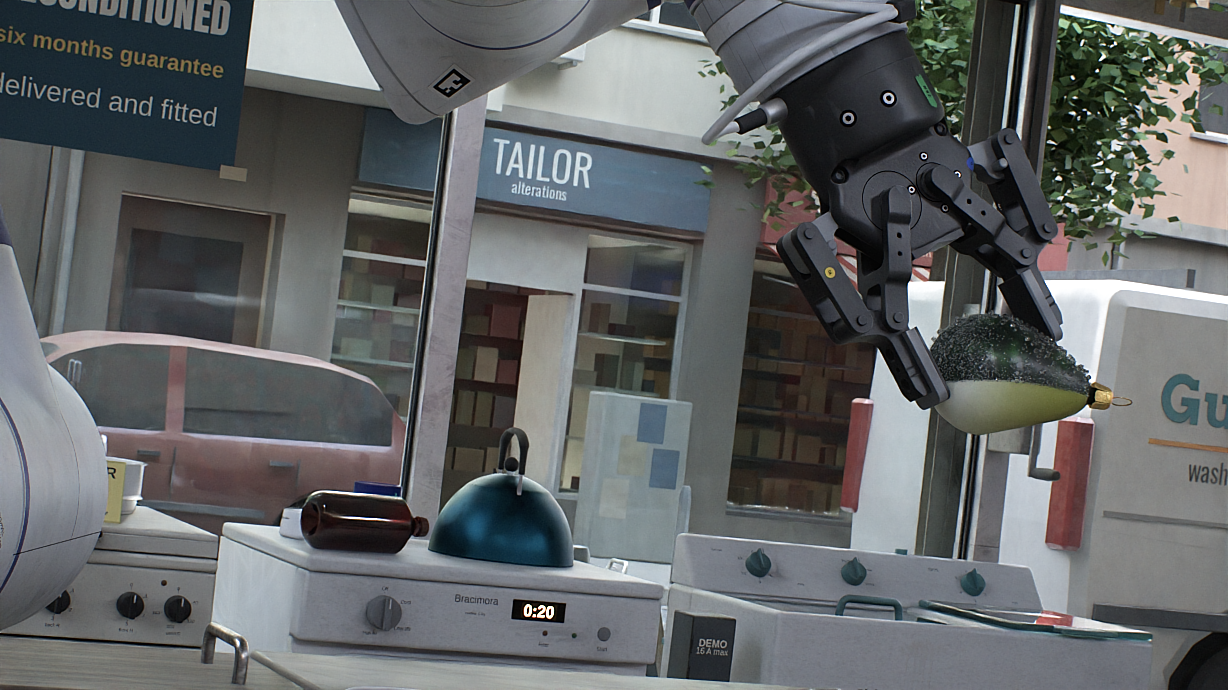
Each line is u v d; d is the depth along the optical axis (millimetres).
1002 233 1115
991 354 1082
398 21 1073
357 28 1077
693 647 3775
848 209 1089
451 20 998
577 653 3637
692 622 3777
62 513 1100
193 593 3397
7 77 4136
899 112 1081
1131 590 9561
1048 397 1090
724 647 3796
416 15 1067
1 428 1015
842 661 3851
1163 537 9619
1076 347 9608
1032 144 4937
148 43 4235
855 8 1063
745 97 1057
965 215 1107
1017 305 1127
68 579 1175
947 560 4402
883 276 1088
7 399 1049
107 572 3347
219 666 2094
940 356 1094
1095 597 9491
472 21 986
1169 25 5090
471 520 3770
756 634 3867
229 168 4298
